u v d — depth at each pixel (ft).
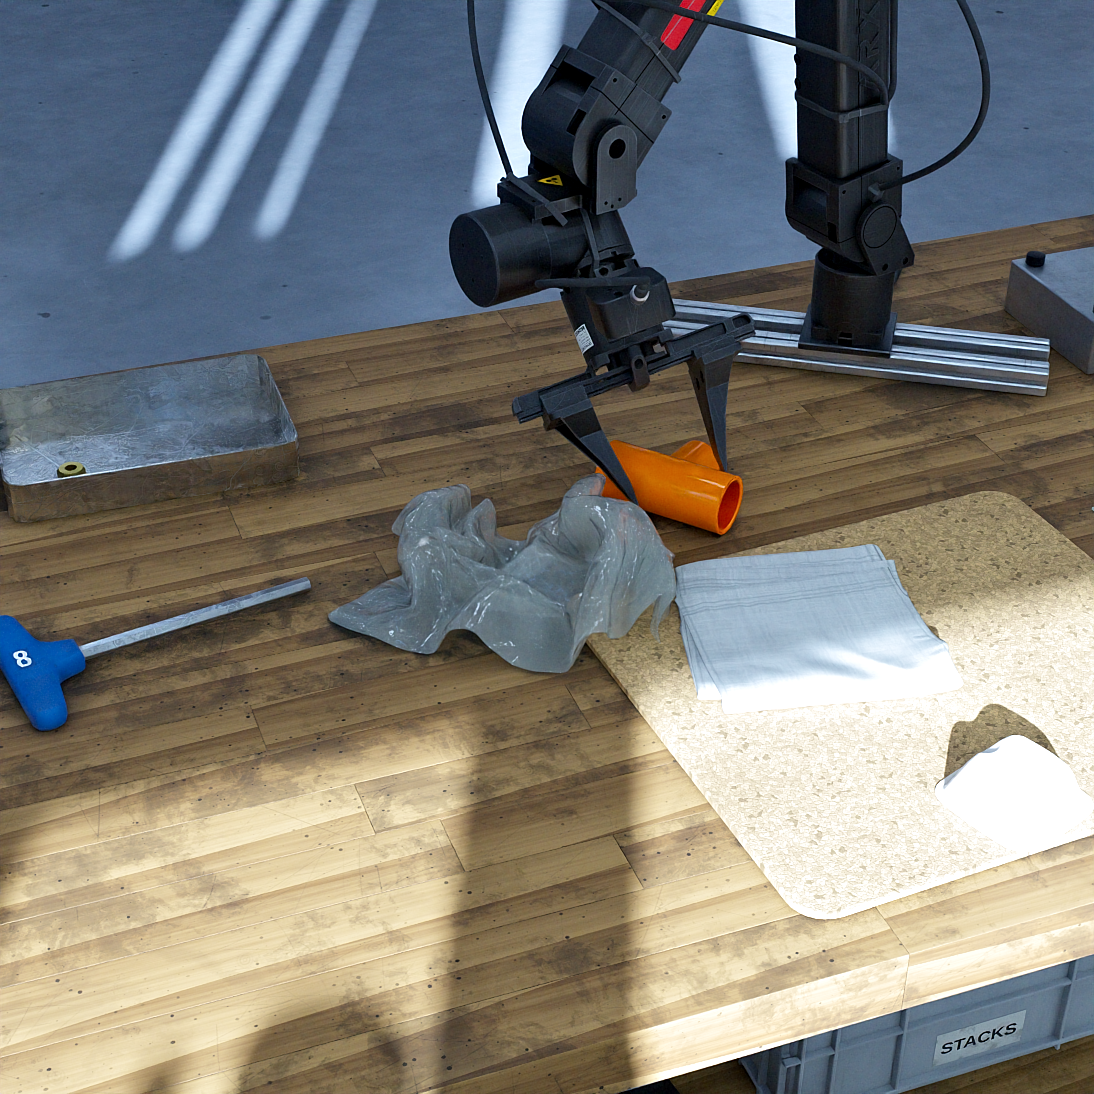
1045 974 5.452
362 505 4.234
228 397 4.630
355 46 15.266
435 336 4.921
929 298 5.120
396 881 3.233
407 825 3.351
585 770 3.478
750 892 3.215
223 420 4.536
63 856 3.281
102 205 12.594
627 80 3.888
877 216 4.451
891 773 3.455
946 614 3.872
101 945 3.106
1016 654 3.760
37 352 10.850
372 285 11.606
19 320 11.185
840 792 3.411
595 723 3.592
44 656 3.663
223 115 13.977
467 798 3.412
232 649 3.783
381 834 3.331
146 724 3.584
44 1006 2.995
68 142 13.516
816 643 3.739
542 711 3.622
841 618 3.810
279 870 3.254
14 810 3.380
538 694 3.666
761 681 3.613
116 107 14.098
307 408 4.600
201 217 12.441
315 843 3.311
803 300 5.107
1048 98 14.348
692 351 4.119
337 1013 2.985
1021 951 3.202
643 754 3.517
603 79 3.871
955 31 15.639
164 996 3.014
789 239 12.199
